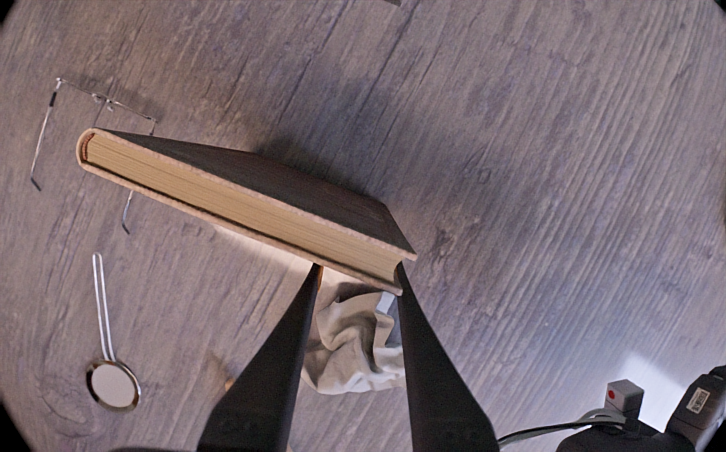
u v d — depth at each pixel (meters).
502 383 0.417
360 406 0.419
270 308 0.404
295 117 0.379
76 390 0.418
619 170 0.387
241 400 0.104
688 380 0.421
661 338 0.412
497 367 0.414
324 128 0.381
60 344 0.410
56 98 0.374
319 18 0.367
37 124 0.377
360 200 0.312
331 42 0.370
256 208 0.153
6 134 0.378
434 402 0.108
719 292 0.406
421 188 0.389
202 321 0.406
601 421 0.270
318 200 0.199
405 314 0.152
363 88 0.376
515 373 0.415
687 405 0.251
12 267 0.398
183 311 0.405
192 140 0.382
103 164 0.150
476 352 0.412
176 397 0.418
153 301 0.403
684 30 0.367
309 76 0.374
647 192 0.390
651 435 0.270
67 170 0.384
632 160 0.386
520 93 0.377
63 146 0.381
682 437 0.238
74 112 0.376
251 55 0.371
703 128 0.381
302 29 0.368
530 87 0.376
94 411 0.422
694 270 0.402
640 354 0.415
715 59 0.371
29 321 0.407
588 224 0.394
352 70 0.374
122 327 0.407
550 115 0.380
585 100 0.378
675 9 0.364
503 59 0.373
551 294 0.404
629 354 0.414
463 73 0.375
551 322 0.408
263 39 0.369
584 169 0.387
